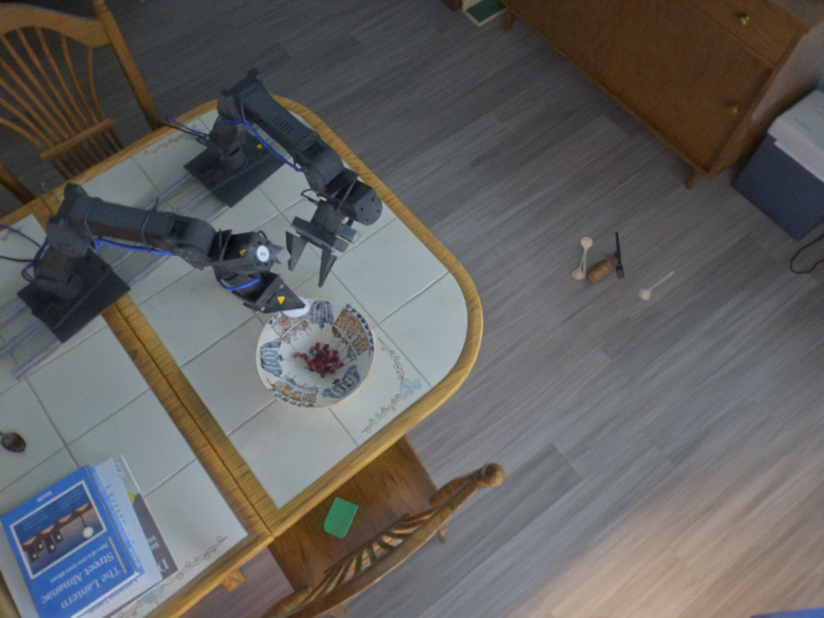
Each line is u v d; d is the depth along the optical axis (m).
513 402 2.198
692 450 2.118
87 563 1.253
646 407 2.182
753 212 2.497
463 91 2.786
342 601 0.965
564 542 2.007
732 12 1.926
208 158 1.680
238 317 1.515
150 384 1.450
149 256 1.590
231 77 2.846
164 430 1.405
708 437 2.135
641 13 2.232
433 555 1.998
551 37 2.662
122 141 2.708
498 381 2.231
